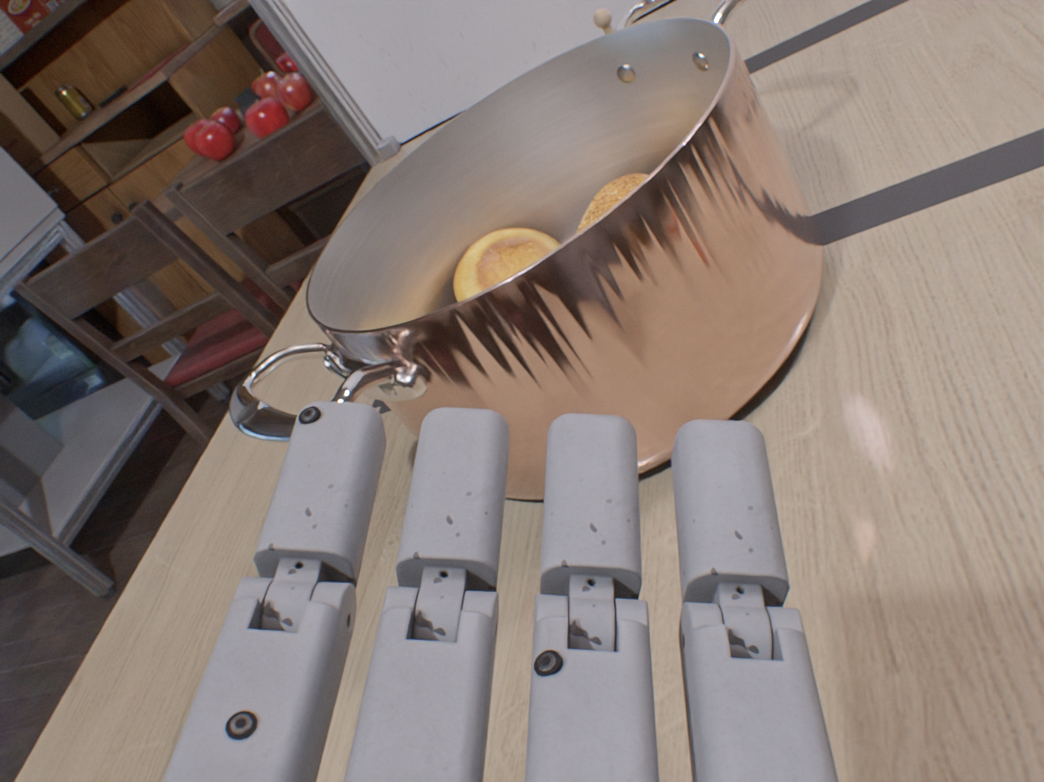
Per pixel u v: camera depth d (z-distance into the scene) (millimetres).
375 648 109
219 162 2029
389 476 524
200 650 500
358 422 135
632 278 341
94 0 2807
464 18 931
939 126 475
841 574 311
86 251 1621
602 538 121
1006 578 277
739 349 374
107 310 3181
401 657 106
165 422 3091
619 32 481
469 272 534
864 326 396
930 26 560
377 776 94
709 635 110
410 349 364
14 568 2886
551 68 515
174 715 468
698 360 366
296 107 1899
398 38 967
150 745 461
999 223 395
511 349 351
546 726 99
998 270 375
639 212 331
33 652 2364
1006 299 361
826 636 297
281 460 618
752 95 378
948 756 249
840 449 352
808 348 406
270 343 801
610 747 97
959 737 251
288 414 360
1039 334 339
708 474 128
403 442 544
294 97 1880
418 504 125
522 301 337
